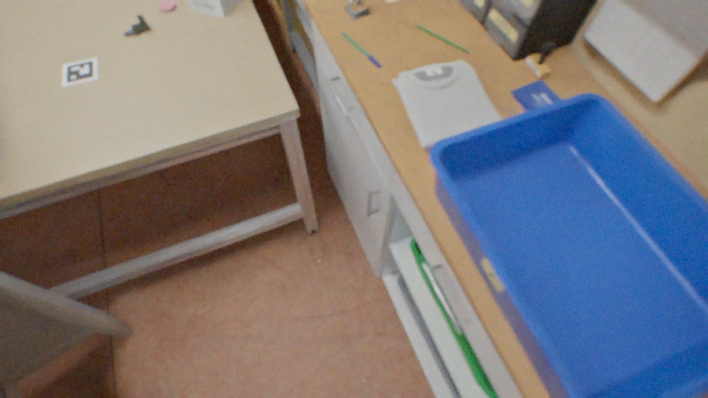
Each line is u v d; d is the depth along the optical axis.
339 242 1.619
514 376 0.549
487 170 0.717
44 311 1.041
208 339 1.426
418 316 1.375
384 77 0.847
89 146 0.906
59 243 1.622
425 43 0.902
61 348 1.210
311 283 1.531
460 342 0.920
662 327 0.575
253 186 1.760
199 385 1.349
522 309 0.485
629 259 0.629
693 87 0.689
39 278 1.546
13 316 0.989
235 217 1.680
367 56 0.870
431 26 0.933
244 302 1.494
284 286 1.525
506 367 0.565
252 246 1.612
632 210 0.660
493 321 0.584
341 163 1.351
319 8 0.970
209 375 1.365
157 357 1.396
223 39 1.095
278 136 1.905
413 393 1.334
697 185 0.704
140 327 1.449
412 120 0.757
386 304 1.488
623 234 0.651
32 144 0.909
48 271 1.561
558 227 0.658
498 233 0.653
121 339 1.428
